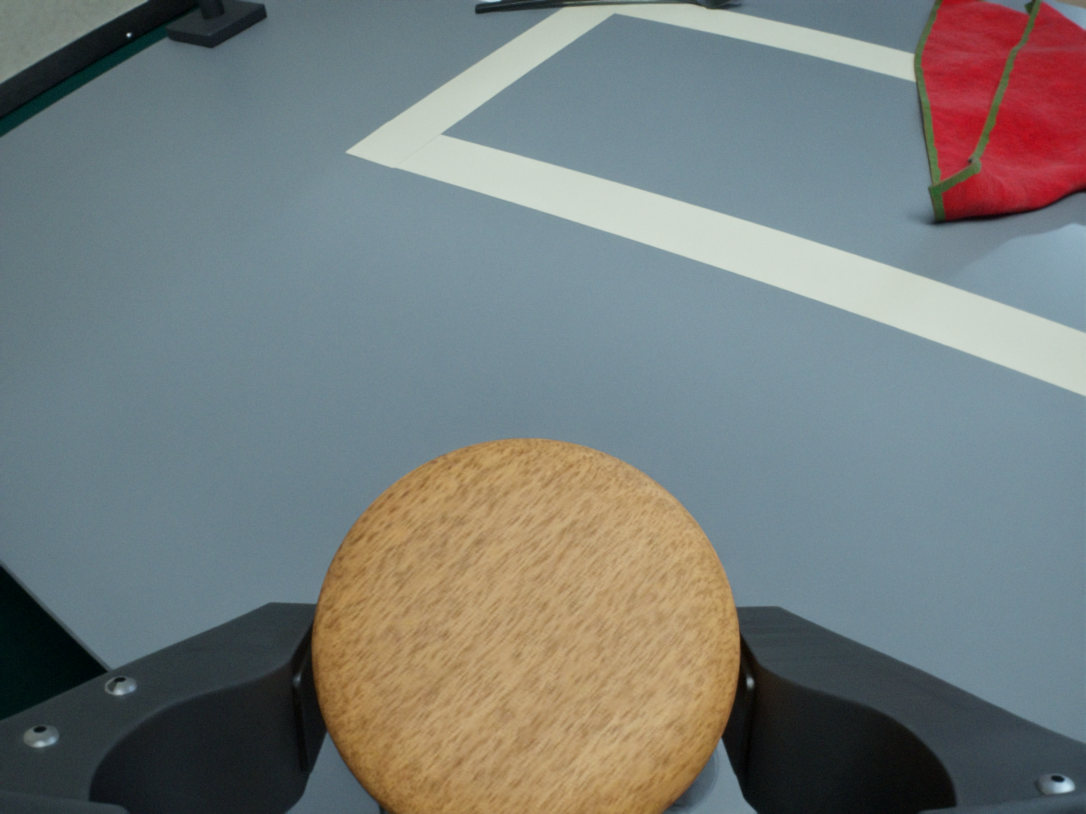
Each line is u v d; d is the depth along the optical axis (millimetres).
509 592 109
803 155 446
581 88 514
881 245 389
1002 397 320
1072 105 442
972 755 81
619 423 328
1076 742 81
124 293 413
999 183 387
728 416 326
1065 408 314
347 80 551
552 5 608
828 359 342
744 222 408
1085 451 299
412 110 512
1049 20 518
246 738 99
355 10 638
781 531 289
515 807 97
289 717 104
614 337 361
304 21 634
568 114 493
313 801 237
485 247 411
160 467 332
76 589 294
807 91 494
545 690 103
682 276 384
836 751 97
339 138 497
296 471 325
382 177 462
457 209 435
